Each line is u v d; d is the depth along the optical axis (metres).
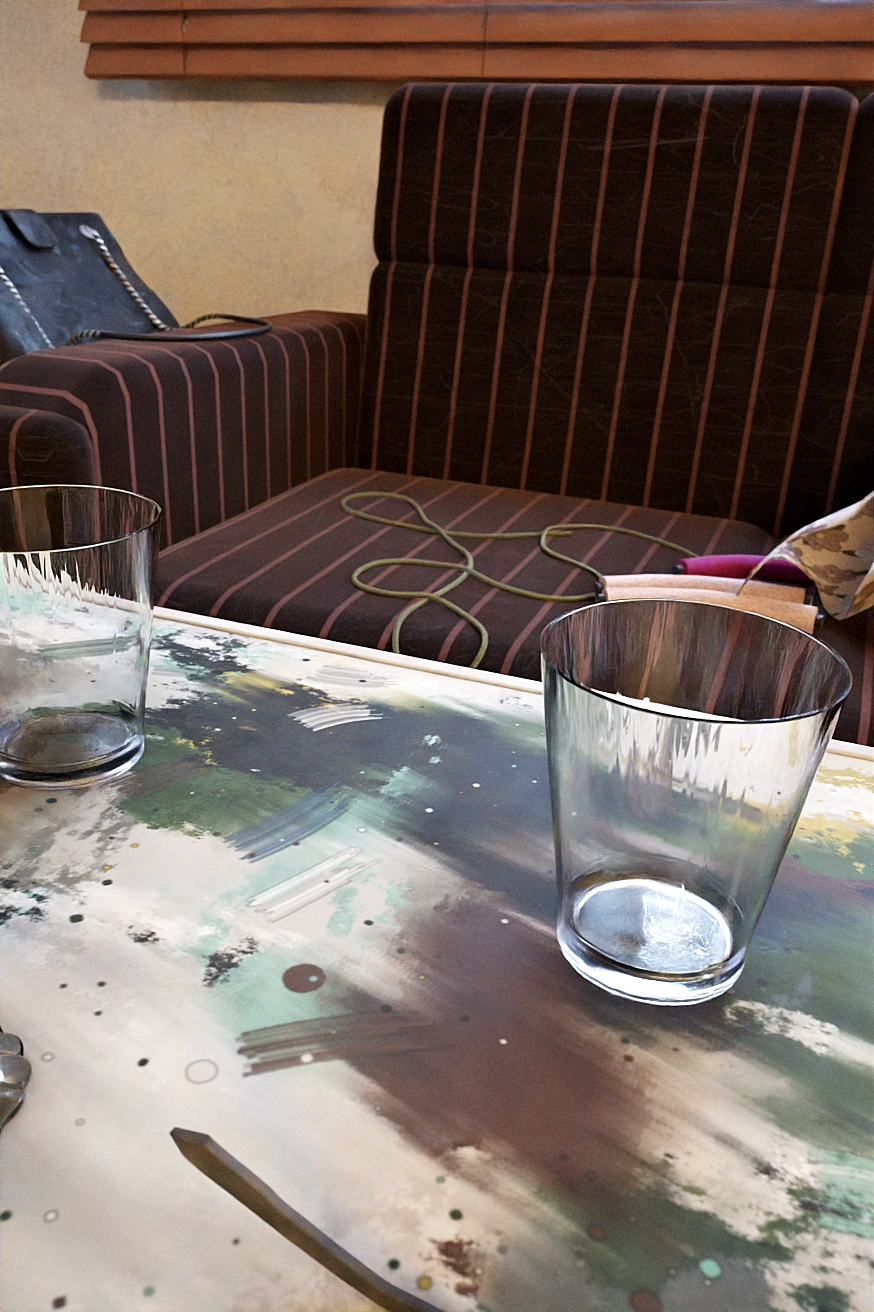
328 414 1.407
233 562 0.985
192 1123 0.266
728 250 1.208
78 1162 0.254
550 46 1.356
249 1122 0.267
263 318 1.405
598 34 1.315
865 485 1.206
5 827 0.382
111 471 1.008
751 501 1.254
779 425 1.230
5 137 1.750
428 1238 0.240
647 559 1.037
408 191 1.325
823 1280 0.234
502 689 0.503
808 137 1.160
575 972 0.323
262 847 0.377
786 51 1.263
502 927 0.341
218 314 1.367
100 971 0.315
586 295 1.275
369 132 1.532
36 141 1.732
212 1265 0.232
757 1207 0.250
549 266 1.288
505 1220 0.245
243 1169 0.225
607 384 1.284
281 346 1.273
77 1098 0.272
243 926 0.337
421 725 0.466
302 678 0.505
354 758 0.437
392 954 0.327
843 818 0.410
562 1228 0.243
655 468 1.283
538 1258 0.236
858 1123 0.274
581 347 1.286
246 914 0.342
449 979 0.318
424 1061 0.288
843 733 0.743
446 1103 0.275
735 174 1.190
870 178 1.146
